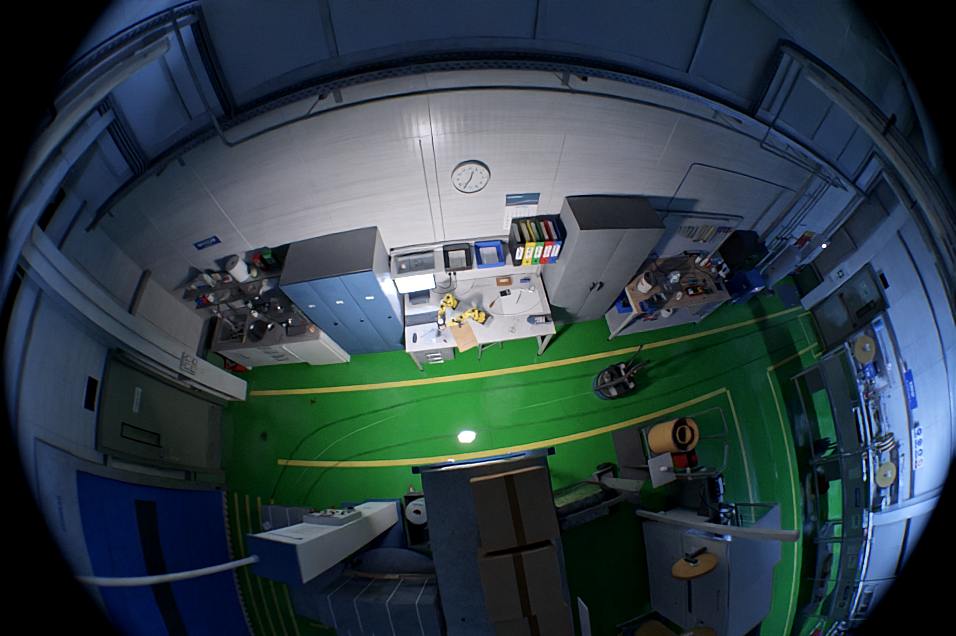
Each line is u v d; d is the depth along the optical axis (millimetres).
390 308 2707
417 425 3310
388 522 2406
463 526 1386
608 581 2357
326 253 2252
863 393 2348
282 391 3398
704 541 1551
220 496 2441
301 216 2101
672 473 2387
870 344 2219
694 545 1660
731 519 1834
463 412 3405
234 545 2215
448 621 1071
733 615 892
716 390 3498
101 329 1127
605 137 1877
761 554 1150
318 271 2162
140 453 1422
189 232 1785
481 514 1250
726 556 1246
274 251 2363
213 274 2213
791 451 2868
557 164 2096
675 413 3369
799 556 1792
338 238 2331
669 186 2356
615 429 3302
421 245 2700
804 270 4374
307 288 2196
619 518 2760
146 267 1852
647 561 2345
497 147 1907
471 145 1865
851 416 1906
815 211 2618
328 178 1858
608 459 3126
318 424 3233
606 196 2452
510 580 1060
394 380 3565
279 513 2331
